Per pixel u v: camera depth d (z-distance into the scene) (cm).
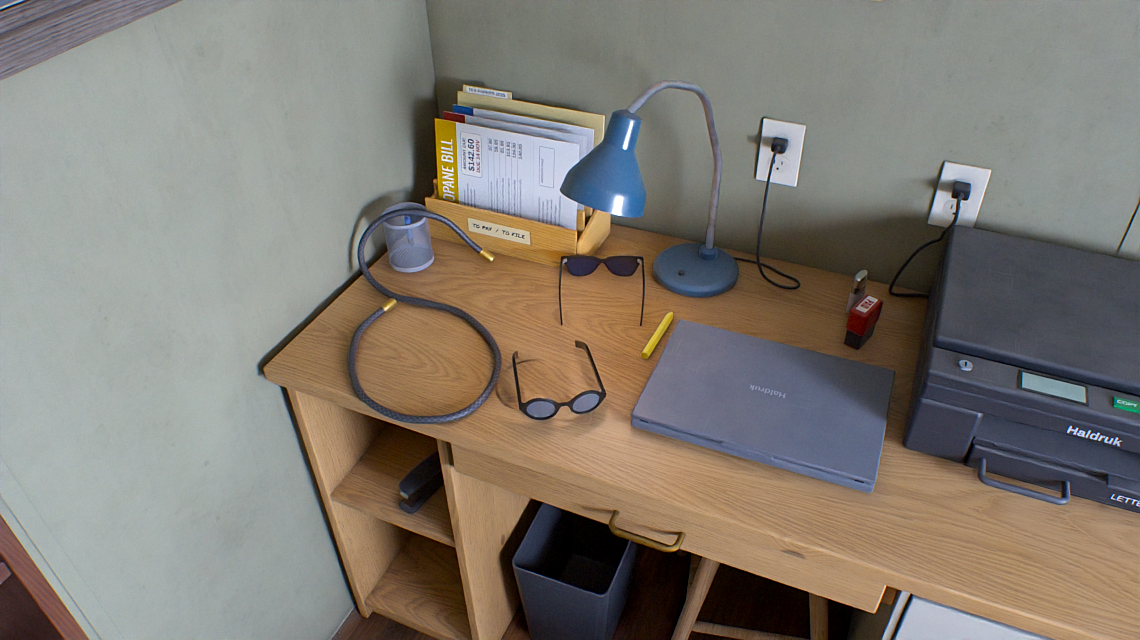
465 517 140.6
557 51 145.5
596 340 134.0
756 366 124.1
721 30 131.4
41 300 94.2
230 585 139.0
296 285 136.6
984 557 100.3
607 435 117.7
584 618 157.8
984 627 101.2
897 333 133.8
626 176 113.1
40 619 76.9
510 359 130.8
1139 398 99.9
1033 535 102.6
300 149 129.4
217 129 112.7
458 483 134.6
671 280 143.0
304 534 156.1
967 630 102.7
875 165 133.9
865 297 129.5
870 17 121.0
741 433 113.6
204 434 124.8
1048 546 101.2
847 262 146.3
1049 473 105.7
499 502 153.8
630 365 129.1
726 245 154.7
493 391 125.2
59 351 98.0
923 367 111.1
